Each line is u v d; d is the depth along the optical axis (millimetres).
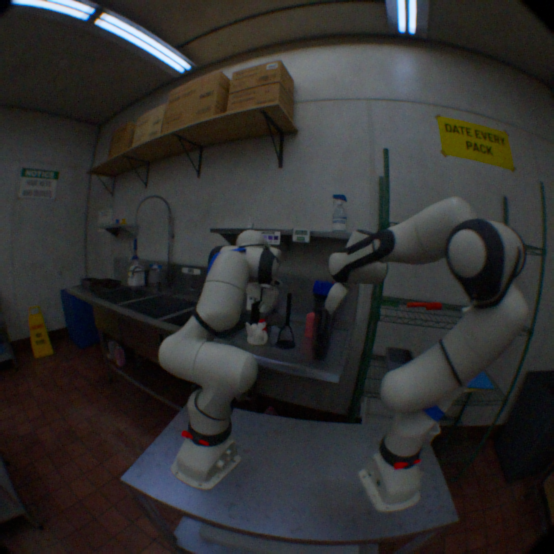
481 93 788
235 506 390
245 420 746
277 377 1713
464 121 928
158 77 1681
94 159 2522
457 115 941
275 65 1092
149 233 2086
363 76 1149
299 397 1660
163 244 2018
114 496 714
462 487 698
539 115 538
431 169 1111
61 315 2429
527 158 740
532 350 873
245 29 1129
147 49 1128
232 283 563
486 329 252
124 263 2280
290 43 1280
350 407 1477
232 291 557
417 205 1188
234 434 669
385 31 917
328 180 1389
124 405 1562
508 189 881
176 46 1249
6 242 1553
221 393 471
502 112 747
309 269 1517
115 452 1053
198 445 492
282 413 1736
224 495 422
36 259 2013
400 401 375
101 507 598
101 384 1751
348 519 338
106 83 1518
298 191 1477
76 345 2349
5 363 1390
